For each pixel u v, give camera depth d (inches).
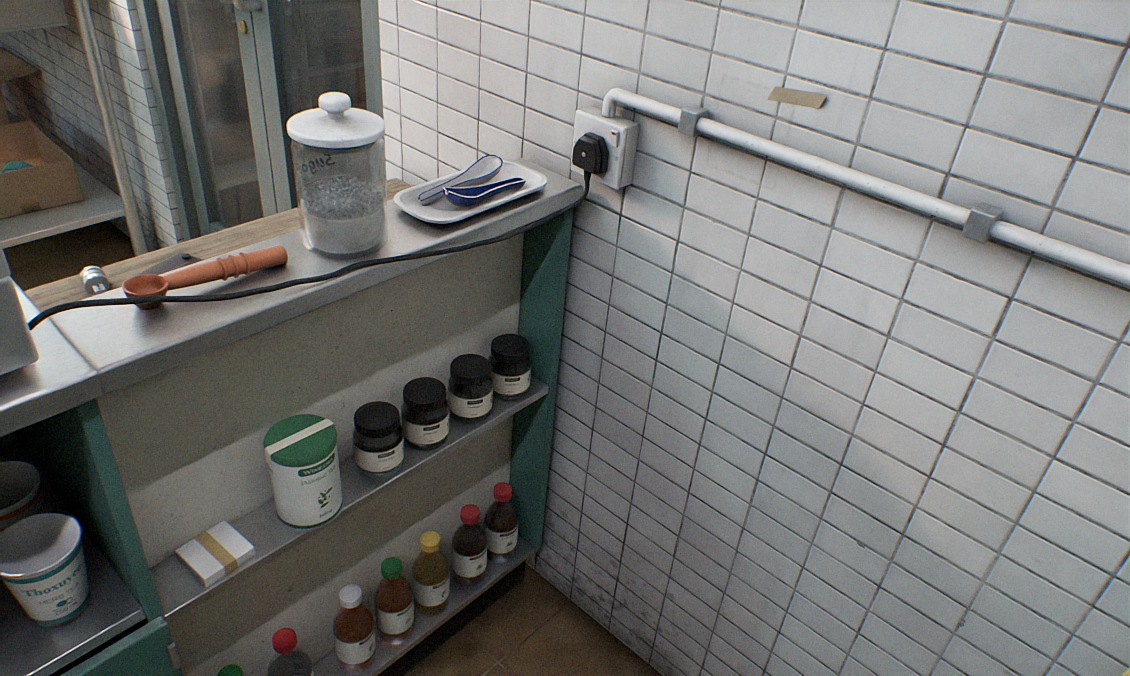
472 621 61.24
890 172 33.64
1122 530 32.54
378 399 45.80
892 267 35.11
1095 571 33.92
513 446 58.63
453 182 42.40
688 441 47.82
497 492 57.11
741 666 52.14
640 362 48.15
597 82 42.54
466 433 48.53
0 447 42.75
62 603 33.72
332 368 42.08
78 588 34.16
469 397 48.08
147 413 35.03
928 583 39.89
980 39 29.55
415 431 46.07
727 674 53.44
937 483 37.50
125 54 84.13
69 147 108.82
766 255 39.31
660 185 42.19
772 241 38.78
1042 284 31.19
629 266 45.86
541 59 44.65
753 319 41.27
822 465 41.68
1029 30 28.40
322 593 49.71
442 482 54.20
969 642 39.51
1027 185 30.27
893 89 32.32
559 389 54.52
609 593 59.45
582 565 60.54
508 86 47.19
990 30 29.23
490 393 48.80
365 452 43.71
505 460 59.04
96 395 28.80
